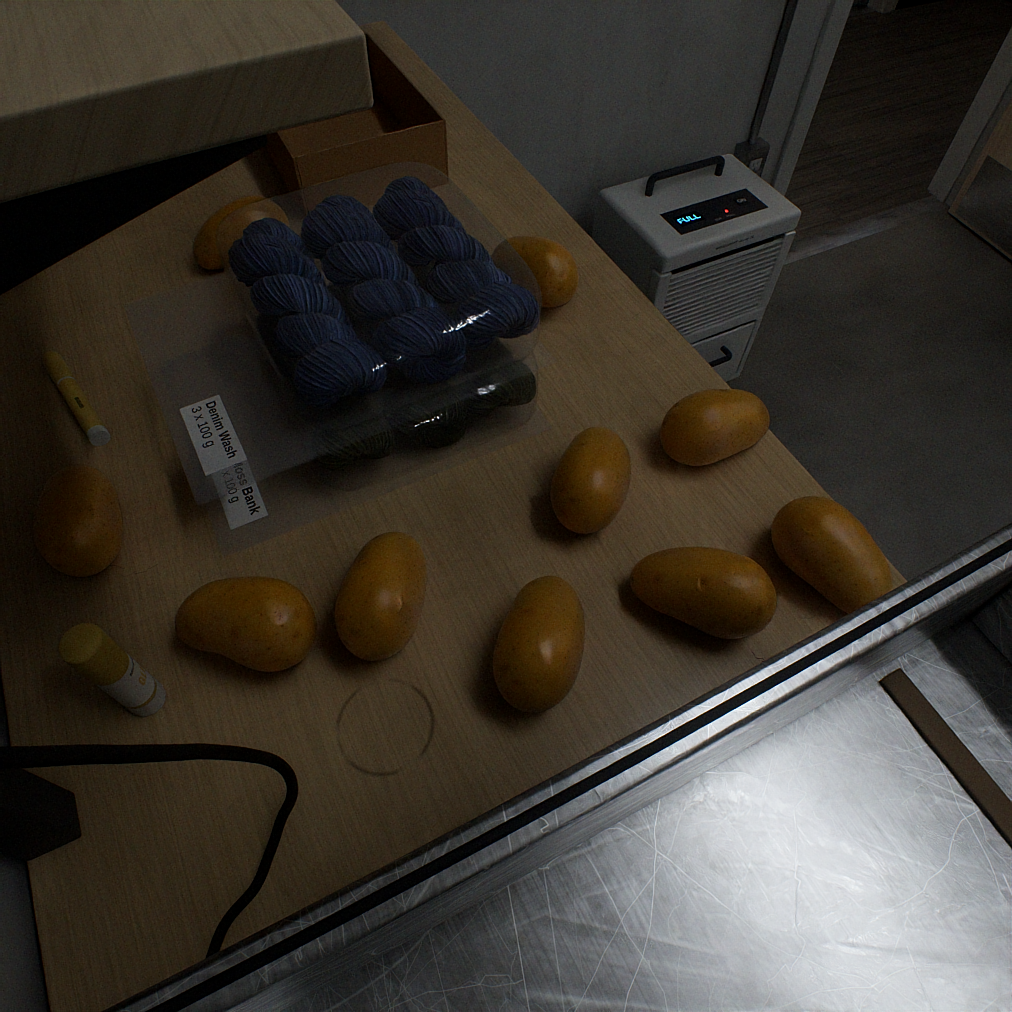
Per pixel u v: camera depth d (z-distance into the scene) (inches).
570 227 30.42
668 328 26.97
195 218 30.49
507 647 17.45
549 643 17.23
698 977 10.80
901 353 77.15
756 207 56.92
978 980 10.77
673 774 10.23
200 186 31.85
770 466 23.35
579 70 52.52
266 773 17.70
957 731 12.99
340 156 28.79
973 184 87.06
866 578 19.00
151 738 18.12
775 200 57.64
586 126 56.59
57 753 8.52
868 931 11.16
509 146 54.75
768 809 12.20
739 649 19.75
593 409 24.62
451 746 18.16
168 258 28.95
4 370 25.32
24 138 5.48
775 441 23.95
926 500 66.16
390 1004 10.56
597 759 9.39
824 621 20.26
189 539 21.47
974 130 85.89
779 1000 10.63
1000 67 80.74
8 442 23.47
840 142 101.59
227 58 5.78
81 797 17.27
